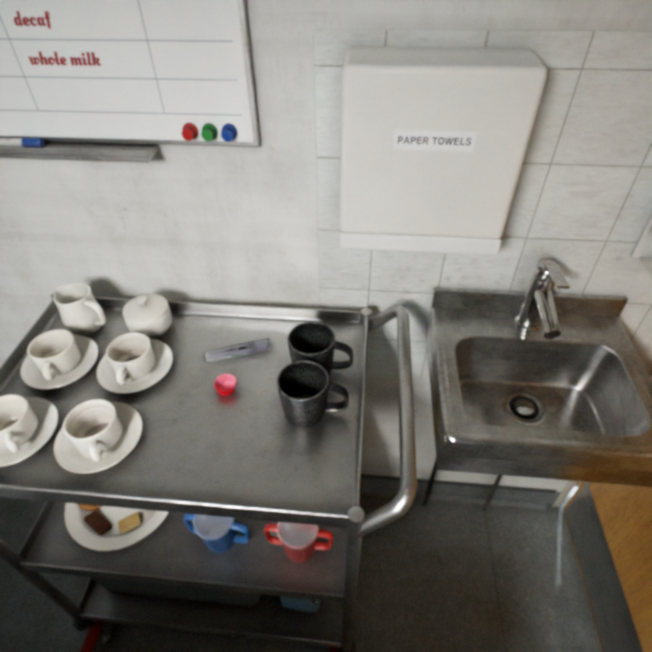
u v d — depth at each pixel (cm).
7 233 105.4
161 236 102.0
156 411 88.8
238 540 103.6
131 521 106.9
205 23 72.5
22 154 85.3
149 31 74.0
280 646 135.0
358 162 75.1
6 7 73.6
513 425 98.0
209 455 82.0
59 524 109.0
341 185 78.4
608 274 97.6
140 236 102.5
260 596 129.3
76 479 79.1
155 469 80.2
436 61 66.5
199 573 101.0
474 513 162.0
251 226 98.1
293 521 73.5
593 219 89.7
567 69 73.2
